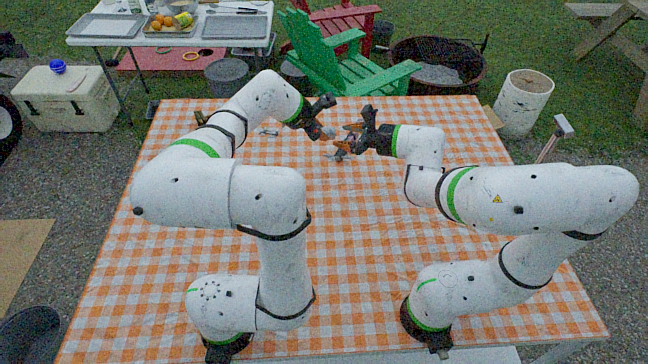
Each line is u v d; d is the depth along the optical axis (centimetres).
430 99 185.2
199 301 85.9
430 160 102.2
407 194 103.0
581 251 217.1
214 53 341.5
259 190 58.7
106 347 101.4
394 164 153.2
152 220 59.7
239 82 266.2
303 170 149.1
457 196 69.2
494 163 155.5
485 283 91.2
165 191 57.6
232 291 87.2
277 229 62.1
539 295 116.0
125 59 329.5
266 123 168.3
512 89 259.1
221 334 91.3
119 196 233.4
